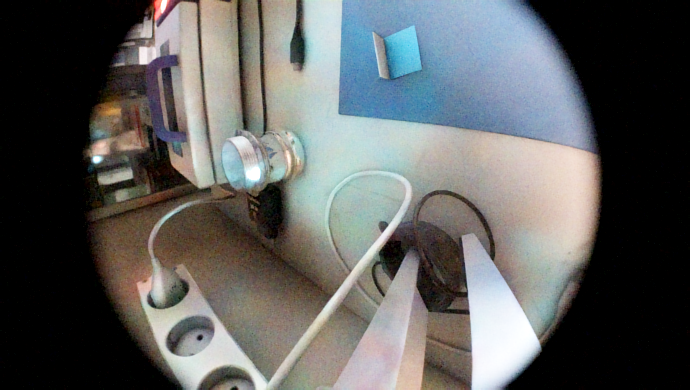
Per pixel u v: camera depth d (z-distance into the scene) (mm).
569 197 96
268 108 239
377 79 147
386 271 159
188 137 231
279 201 262
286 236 282
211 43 217
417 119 136
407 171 153
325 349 196
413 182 152
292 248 279
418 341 87
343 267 218
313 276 264
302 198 239
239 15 236
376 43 127
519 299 122
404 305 94
